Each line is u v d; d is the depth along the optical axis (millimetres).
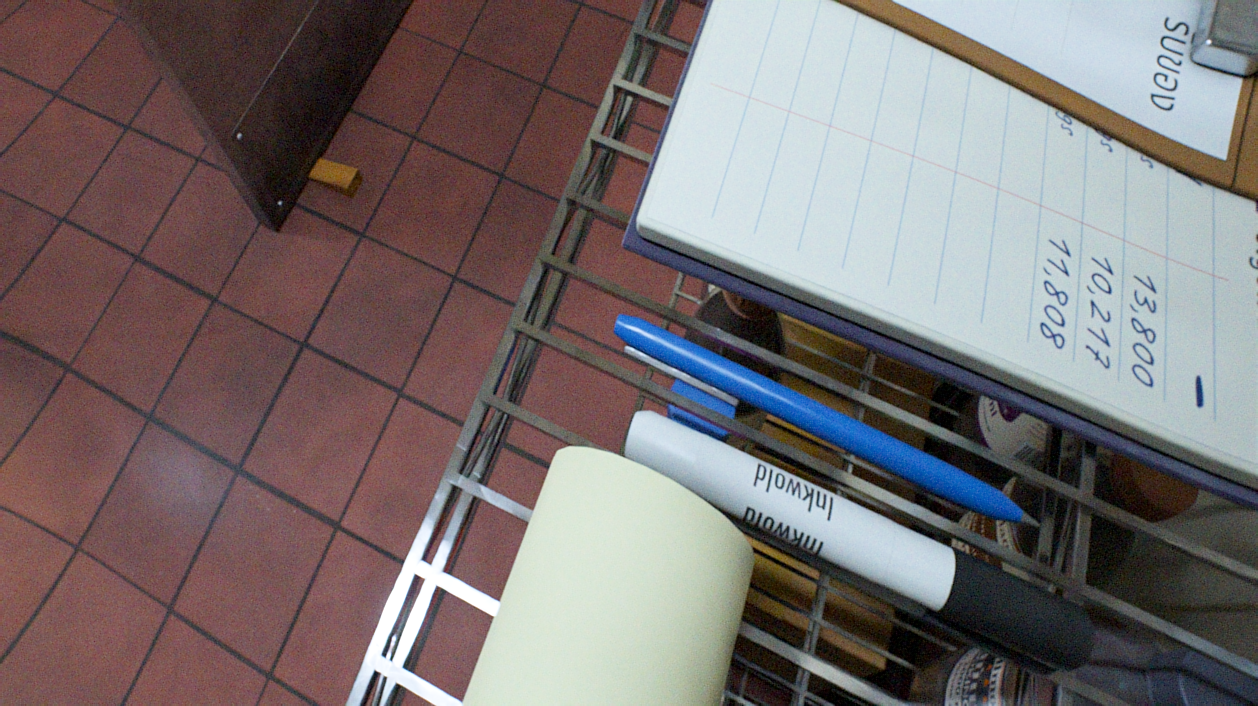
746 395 222
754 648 809
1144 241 235
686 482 207
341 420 1165
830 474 219
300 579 1073
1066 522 226
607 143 266
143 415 1169
